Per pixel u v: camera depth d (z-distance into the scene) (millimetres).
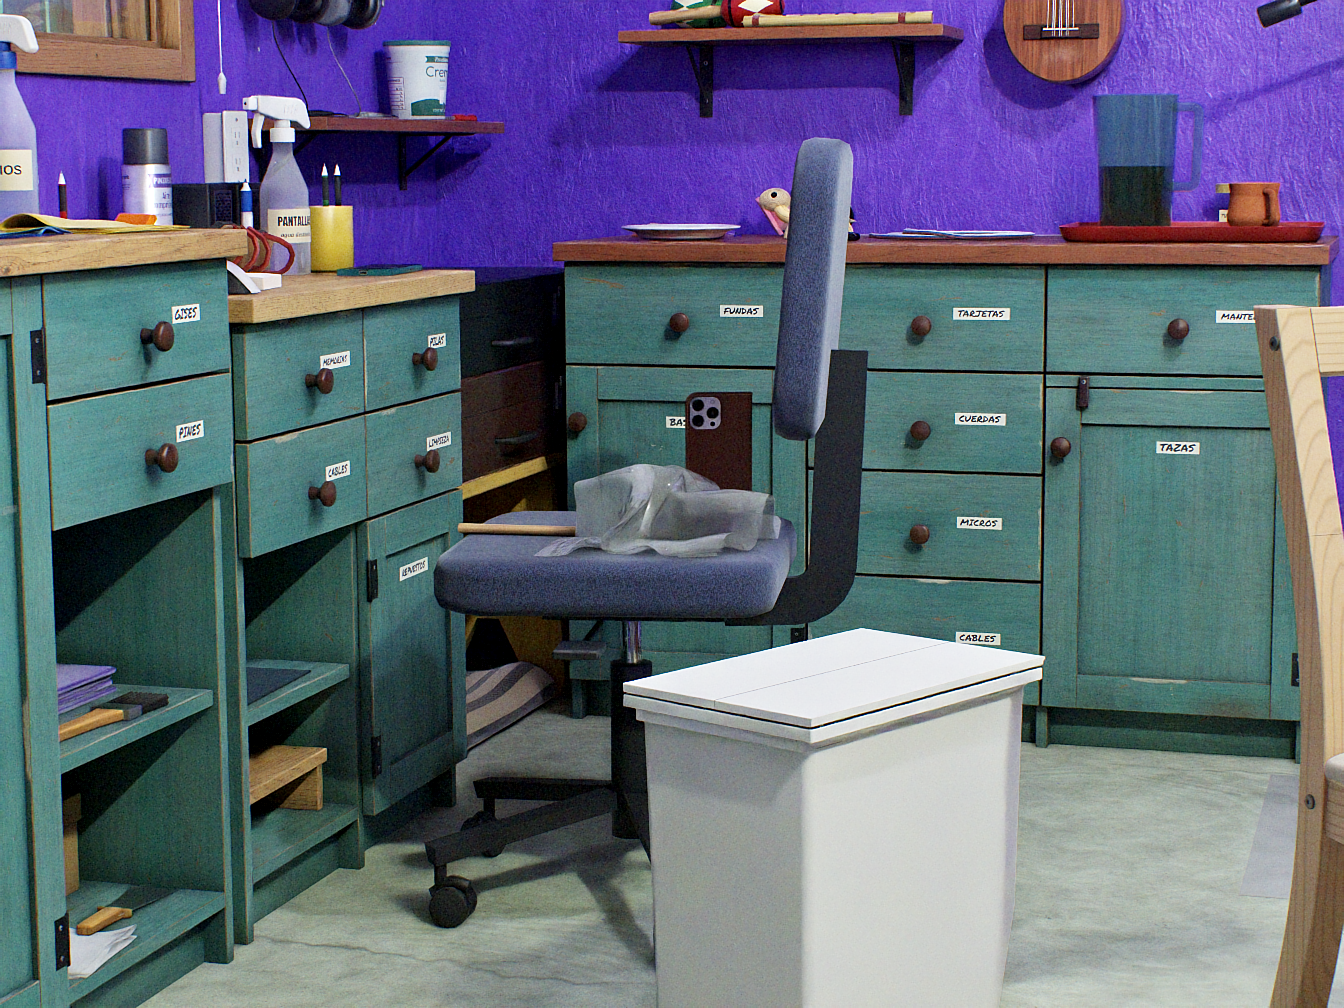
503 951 2989
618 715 3180
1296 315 2149
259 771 3181
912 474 3973
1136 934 3039
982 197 4322
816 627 4053
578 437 4128
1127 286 3836
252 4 3806
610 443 4122
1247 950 2977
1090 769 3849
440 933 3060
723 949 2448
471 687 4279
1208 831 3496
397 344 3347
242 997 2833
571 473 4140
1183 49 4191
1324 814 2121
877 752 2418
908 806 2466
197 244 2732
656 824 2487
